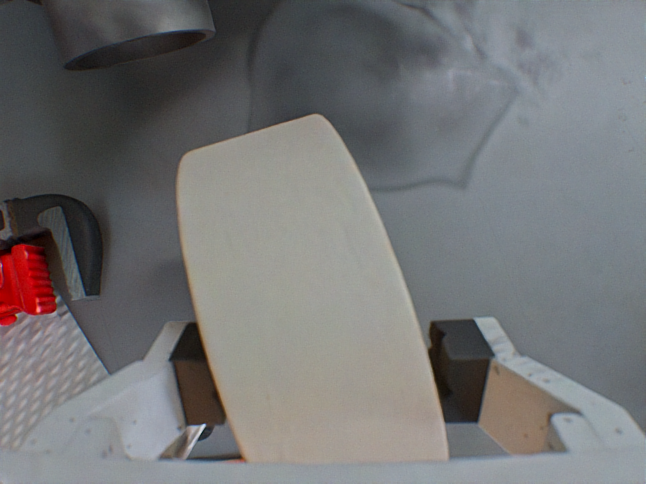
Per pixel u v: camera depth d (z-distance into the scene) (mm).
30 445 60
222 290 75
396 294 75
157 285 184
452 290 192
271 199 83
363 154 193
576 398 69
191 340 89
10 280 160
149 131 188
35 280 161
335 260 77
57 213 164
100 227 184
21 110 185
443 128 196
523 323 193
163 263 185
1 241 163
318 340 74
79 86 187
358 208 80
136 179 186
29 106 185
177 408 85
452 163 195
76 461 50
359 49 196
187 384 85
